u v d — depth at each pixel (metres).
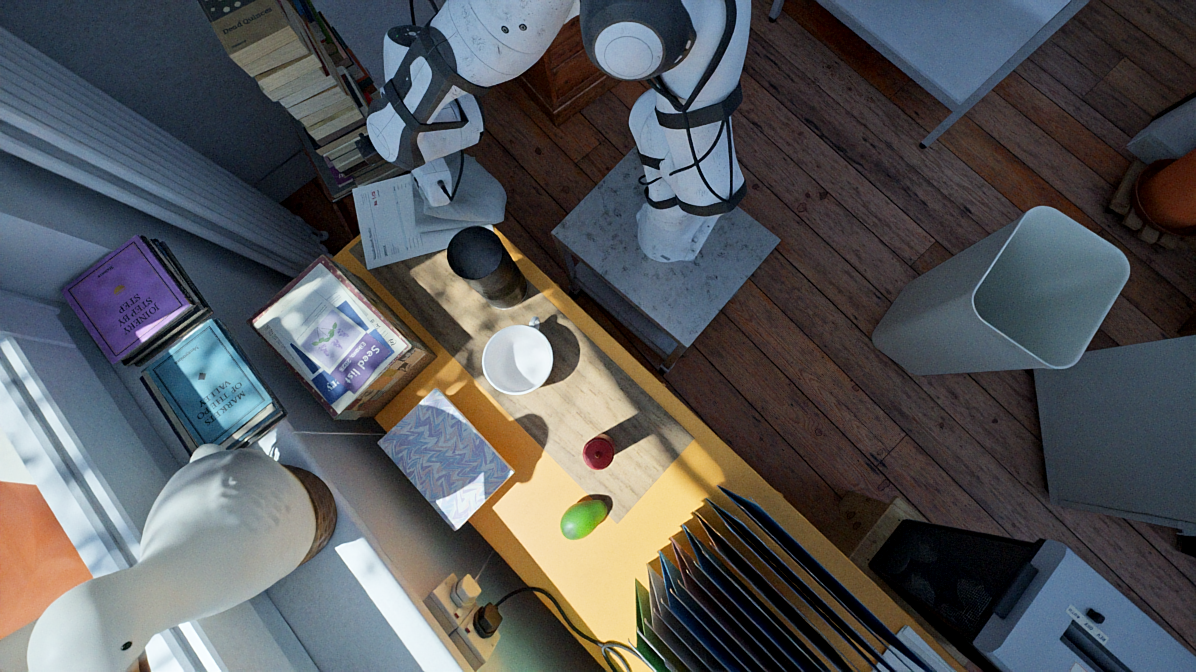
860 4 1.540
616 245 1.060
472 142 0.701
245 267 1.090
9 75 0.656
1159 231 1.524
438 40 0.479
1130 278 1.576
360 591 0.655
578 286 1.478
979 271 1.108
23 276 0.671
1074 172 1.658
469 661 0.688
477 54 0.485
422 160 0.645
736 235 1.063
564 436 0.875
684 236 0.958
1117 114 1.705
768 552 0.643
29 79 0.701
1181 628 1.355
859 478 1.447
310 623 0.647
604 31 0.393
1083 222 1.619
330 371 0.776
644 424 0.879
